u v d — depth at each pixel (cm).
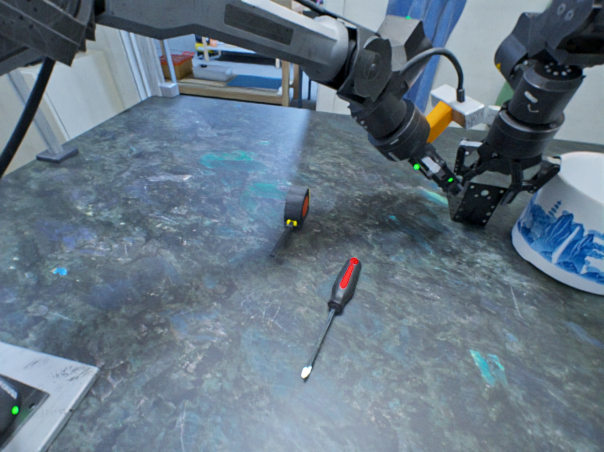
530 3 101.4
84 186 61.2
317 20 27.6
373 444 30.0
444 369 35.8
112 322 38.9
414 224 55.9
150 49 92.7
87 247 48.6
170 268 46.0
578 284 44.8
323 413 31.9
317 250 49.9
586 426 31.8
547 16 31.9
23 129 21.9
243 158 72.1
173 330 38.4
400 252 50.3
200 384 33.6
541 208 46.3
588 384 35.1
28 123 22.0
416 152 41.1
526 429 31.4
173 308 40.8
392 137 39.5
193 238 51.0
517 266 48.8
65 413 30.1
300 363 35.8
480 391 34.1
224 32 21.3
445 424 31.5
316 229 53.9
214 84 311.2
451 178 41.6
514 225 54.8
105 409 31.5
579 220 41.0
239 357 36.1
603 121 119.4
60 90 124.5
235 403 32.3
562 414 32.6
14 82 58.2
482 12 105.4
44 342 36.6
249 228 53.4
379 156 75.3
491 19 106.1
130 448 29.1
